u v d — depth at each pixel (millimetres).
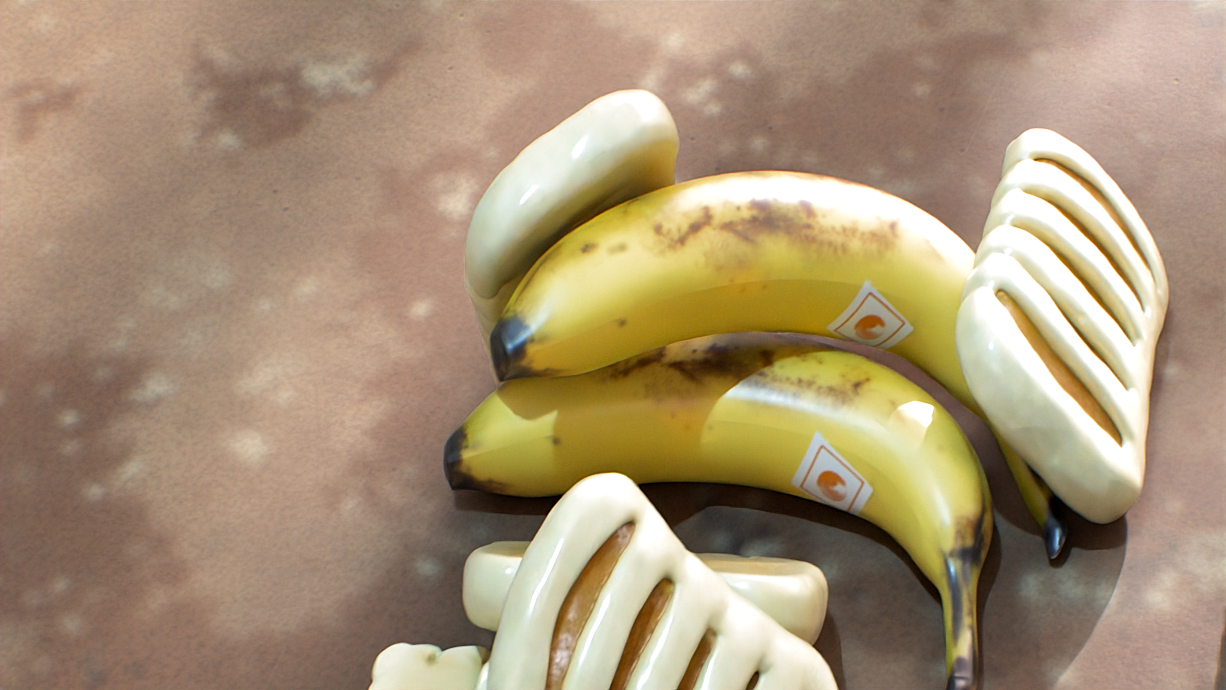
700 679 931
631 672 922
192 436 1101
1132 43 1194
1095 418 1033
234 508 1078
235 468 1090
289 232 1161
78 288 1151
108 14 1246
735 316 1028
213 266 1153
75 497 1087
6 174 1192
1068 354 1030
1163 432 1071
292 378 1115
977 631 1023
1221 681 1004
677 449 1050
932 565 1021
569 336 994
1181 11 1203
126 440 1102
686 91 1194
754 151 1171
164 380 1119
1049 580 1034
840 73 1195
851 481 1037
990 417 1018
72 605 1056
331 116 1199
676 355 1050
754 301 1026
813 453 1038
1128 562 1037
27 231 1171
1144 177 1148
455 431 1062
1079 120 1170
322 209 1168
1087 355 1033
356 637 1039
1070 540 1044
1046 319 1027
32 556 1071
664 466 1055
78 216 1174
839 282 1033
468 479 1060
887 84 1189
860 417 1034
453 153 1182
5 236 1170
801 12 1218
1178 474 1059
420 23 1229
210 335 1131
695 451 1049
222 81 1216
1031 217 1049
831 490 1043
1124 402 1039
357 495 1078
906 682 1012
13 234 1171
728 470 1052
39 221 1174
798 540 1052
